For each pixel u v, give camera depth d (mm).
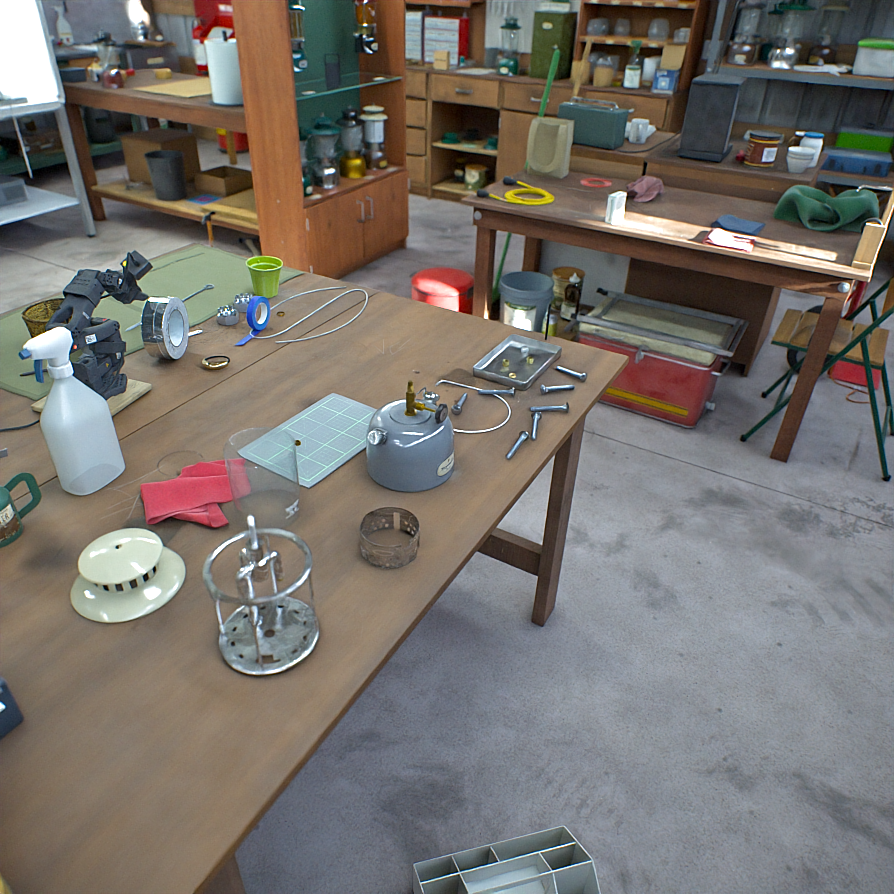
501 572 2281
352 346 1670
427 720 1836
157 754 818
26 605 997
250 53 3446
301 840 1582
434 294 3205
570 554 2357
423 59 5538
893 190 2290
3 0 4181
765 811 1660
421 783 1697
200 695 884
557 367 1593
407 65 5279
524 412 1447
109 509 1170
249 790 786
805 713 1879
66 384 1121
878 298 4220
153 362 1584
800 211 2678
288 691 892
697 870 1549
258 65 3456
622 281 3603
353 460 1298
